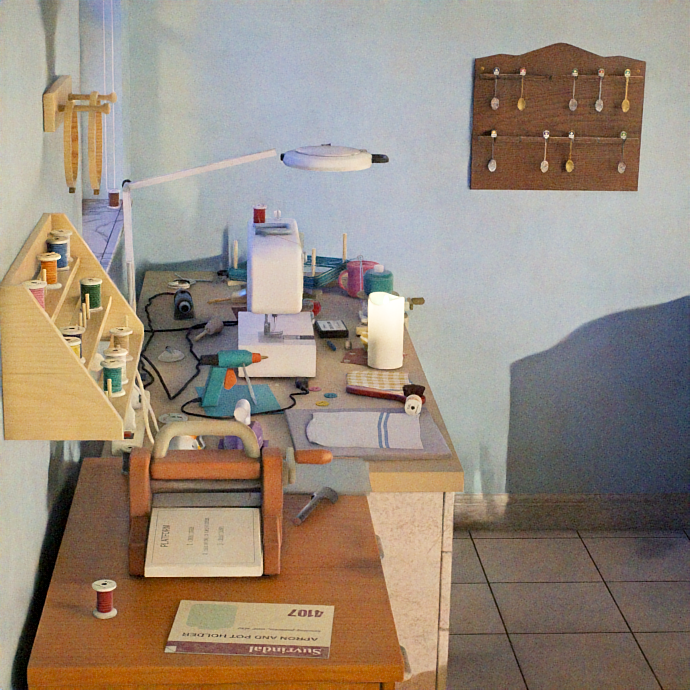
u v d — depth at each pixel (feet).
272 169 14.298
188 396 10.704
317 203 14.403
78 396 6.369
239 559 7.216
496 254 14.630
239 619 7.073
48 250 7.404
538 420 15.072
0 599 6.326
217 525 7.604
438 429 10.019
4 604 6.437
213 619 7.067
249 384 10.472
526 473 15.203
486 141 14.324
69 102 7.833
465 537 15.084
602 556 14.706
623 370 14.997
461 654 12.720
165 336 12.162
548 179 14.449
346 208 14.432
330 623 7.053
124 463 8.829
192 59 14.002
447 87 14.206
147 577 7.504
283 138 14.232
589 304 14.809
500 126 14.297
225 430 7.813
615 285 14.777
